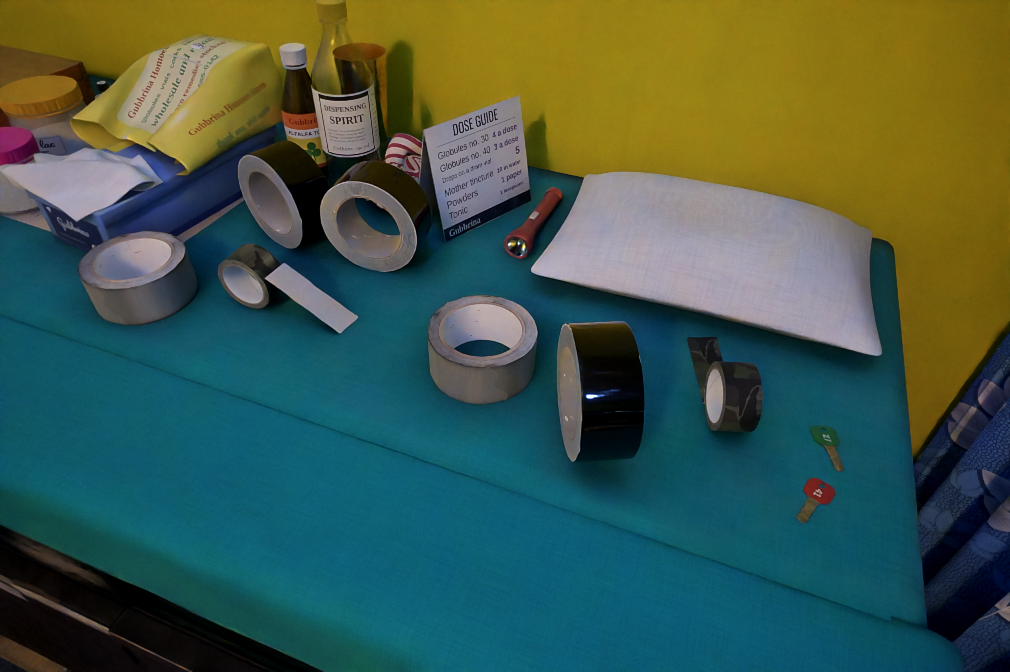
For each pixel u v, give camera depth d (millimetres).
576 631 456
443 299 725
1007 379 855
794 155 824
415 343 671
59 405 599
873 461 573
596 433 498
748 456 574
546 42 850
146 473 544
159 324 683
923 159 773
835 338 647
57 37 1160
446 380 605
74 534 561
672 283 686
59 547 611
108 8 1078
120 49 1124
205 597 535
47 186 717
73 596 907
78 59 1175
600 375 493
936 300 874
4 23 1187
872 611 473
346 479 548
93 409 597
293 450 569
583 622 462
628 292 700
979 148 745
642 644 452
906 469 570
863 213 838
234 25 1009
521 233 770
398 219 703
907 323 909
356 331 682
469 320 656
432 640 450
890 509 538
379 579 480
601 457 522
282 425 589
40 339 663
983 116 724
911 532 524
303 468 555
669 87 828
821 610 474
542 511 529
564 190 908
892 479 560
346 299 721
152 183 749
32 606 983
